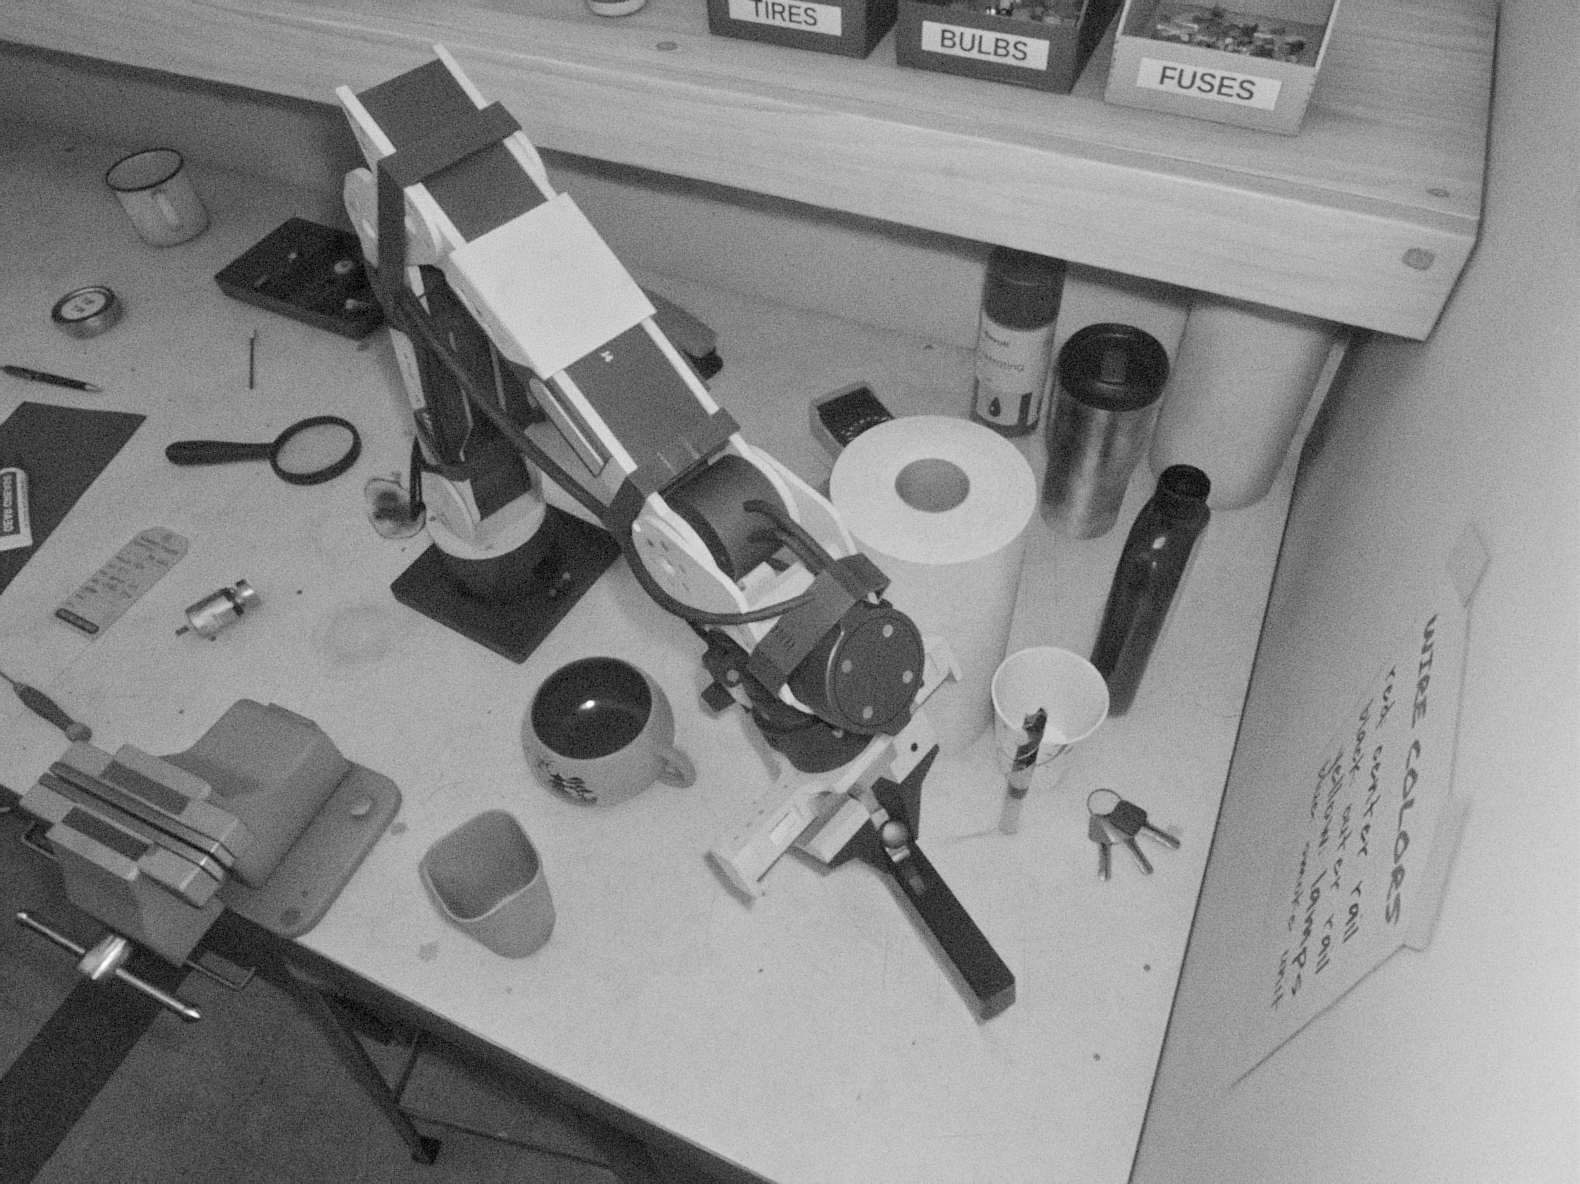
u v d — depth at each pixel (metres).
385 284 0.586
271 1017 1.606
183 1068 1.564
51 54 1.345
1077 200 0.590
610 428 0.523
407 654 0.882
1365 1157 0.291
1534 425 0.353
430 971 0.719
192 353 1.138
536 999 0.705
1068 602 0.886
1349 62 0.625
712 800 0.789
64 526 0.989
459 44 0.687
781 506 0.538
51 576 0.952
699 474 0.544
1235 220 0.560
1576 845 0.232
